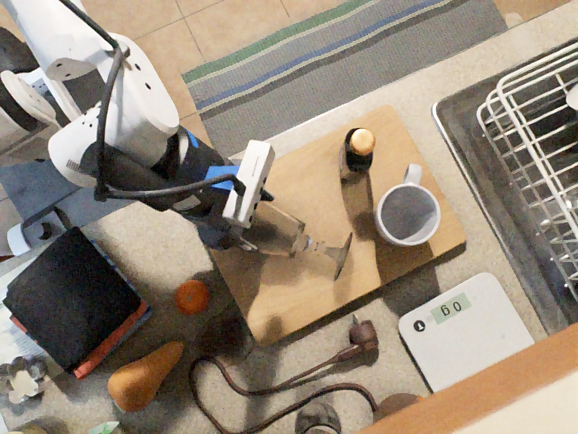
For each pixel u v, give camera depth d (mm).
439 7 1740
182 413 755
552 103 814
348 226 767
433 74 819
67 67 495
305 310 751
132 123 463
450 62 821
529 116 813
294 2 1749
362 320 771
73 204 1469
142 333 769
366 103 813
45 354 765
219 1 1751
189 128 1694
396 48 1722
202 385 760
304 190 773
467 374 743
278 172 777
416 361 748
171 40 1733
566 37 826
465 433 168
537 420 154
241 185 497
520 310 772
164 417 754
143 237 787
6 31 1402
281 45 1724
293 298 753
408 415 204
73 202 1469
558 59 819
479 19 1734
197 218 597
